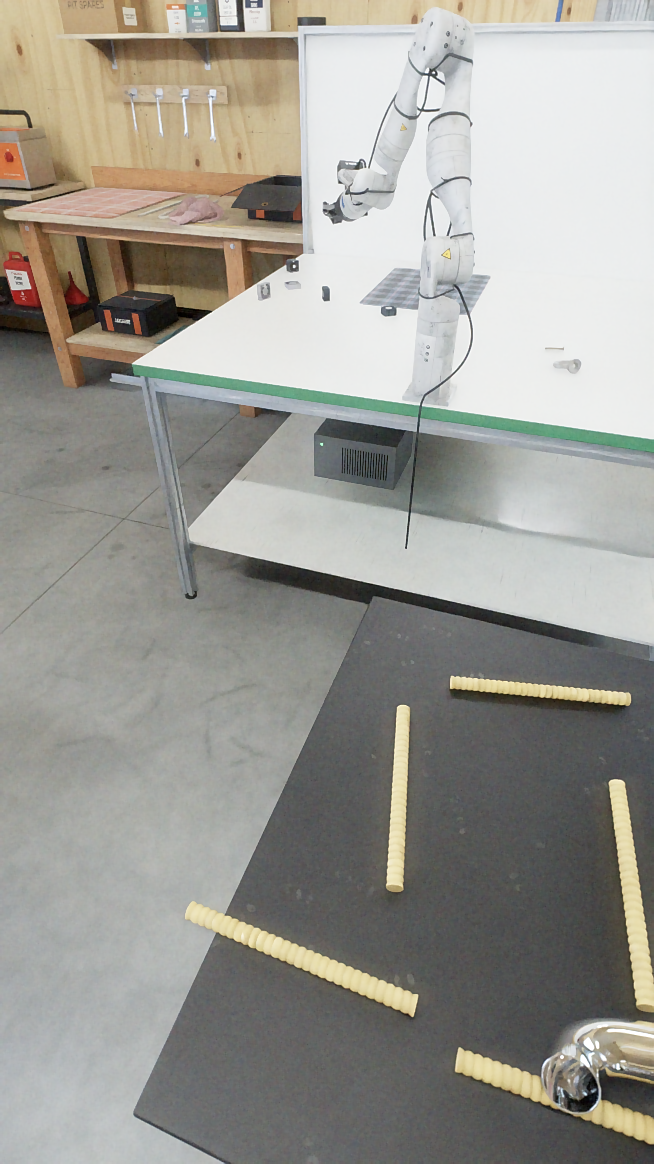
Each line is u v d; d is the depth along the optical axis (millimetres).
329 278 2330
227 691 1911
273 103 3053
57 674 1964
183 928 1394
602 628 1784
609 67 1979
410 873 584
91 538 2515
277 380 1605
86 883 1470
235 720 1828
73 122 3432
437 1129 445
